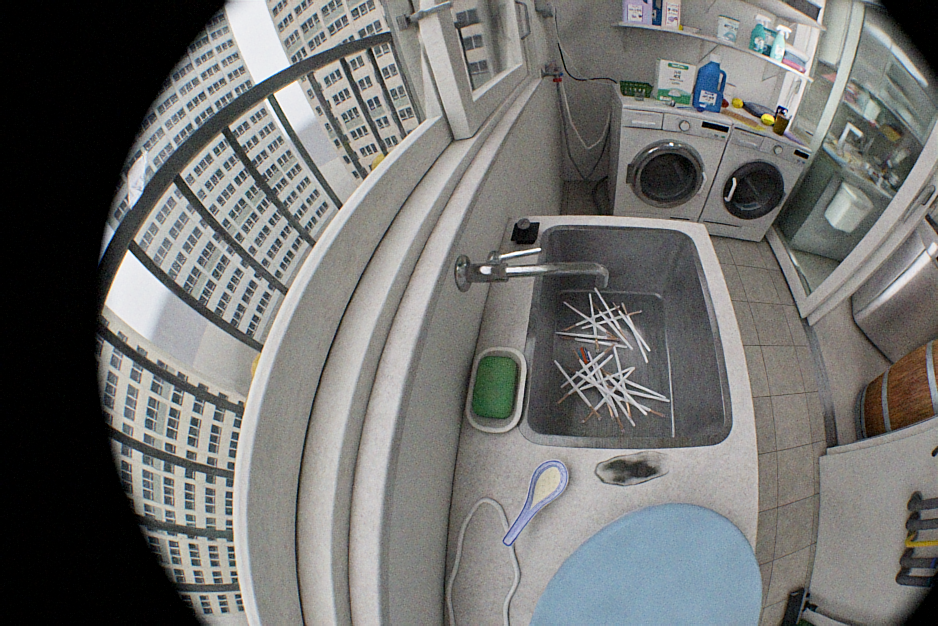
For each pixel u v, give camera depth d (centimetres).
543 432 51.6
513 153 55.4
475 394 34.6
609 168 171.1
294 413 15.9
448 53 25.5
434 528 25.3
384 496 16.9
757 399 108.0
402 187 30.5
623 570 19.5
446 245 29.4
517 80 62.0
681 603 16.3
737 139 95.1
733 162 108.5
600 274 32.7
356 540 14.5
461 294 35.8
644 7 58.3
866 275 71.2
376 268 26.1
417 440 24.7
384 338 23.8
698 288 44.4
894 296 74.7
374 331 22.3
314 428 17.6
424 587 19.9
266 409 12.9
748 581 15.7
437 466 28.3
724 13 59.3
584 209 181.7
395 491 19.8
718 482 28.3
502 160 48.2
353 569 13.0
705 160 112.7
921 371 40.7
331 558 11.8
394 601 14.3
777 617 46.2
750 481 27.3
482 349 41.2
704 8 61.4
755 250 153.5
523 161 65.5
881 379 73.9
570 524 28.3
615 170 138.6
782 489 83.9
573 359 62.3
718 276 44.0
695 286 45.8
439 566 24.4
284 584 7.6
